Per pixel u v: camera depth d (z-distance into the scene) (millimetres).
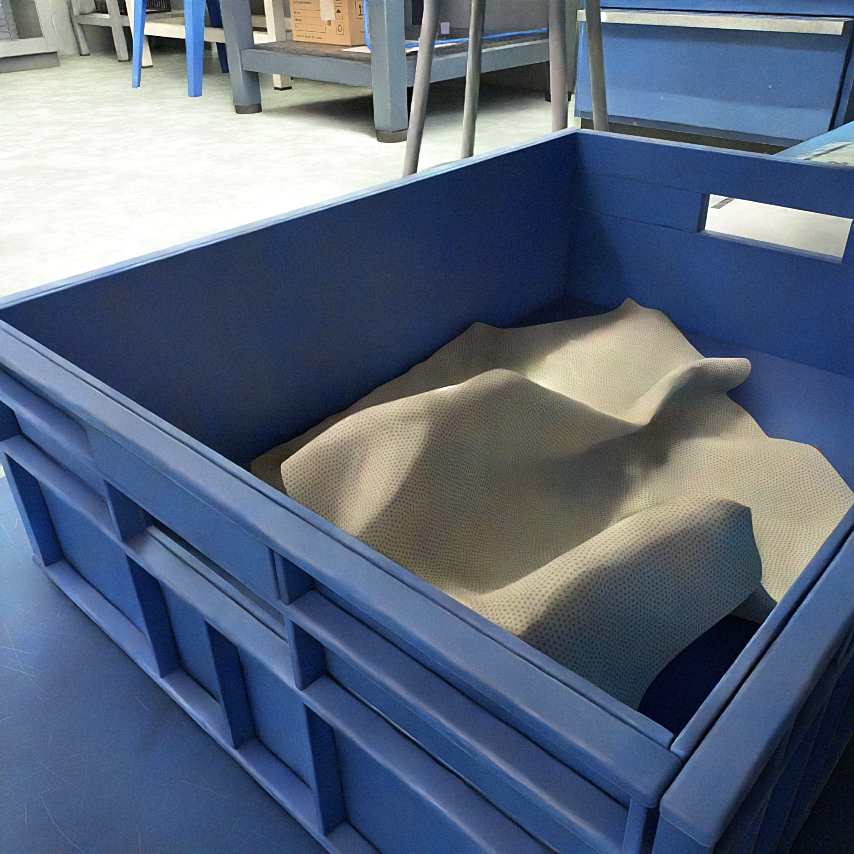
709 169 610
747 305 633
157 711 371
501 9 2970
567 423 476
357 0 2480
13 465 404
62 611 428
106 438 286
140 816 326
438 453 384
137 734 360
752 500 473
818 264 583
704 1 1861
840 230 693
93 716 369
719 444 513
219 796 333
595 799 183
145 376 445
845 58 1708
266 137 2393
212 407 487
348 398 576
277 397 524
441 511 380
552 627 282
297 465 388
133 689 382
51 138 2461
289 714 306
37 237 1624
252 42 2642
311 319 523
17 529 490
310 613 236
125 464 283
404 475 365
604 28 2060
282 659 271
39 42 3806
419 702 208
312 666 259
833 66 1726
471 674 184
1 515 504
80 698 378
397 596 204
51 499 415
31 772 345
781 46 1783
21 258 1516
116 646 406
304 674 257
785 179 575
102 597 417
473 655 187
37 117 2772
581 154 679
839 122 1776
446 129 2425
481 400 412
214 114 2735
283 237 484
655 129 2119
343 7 2481
